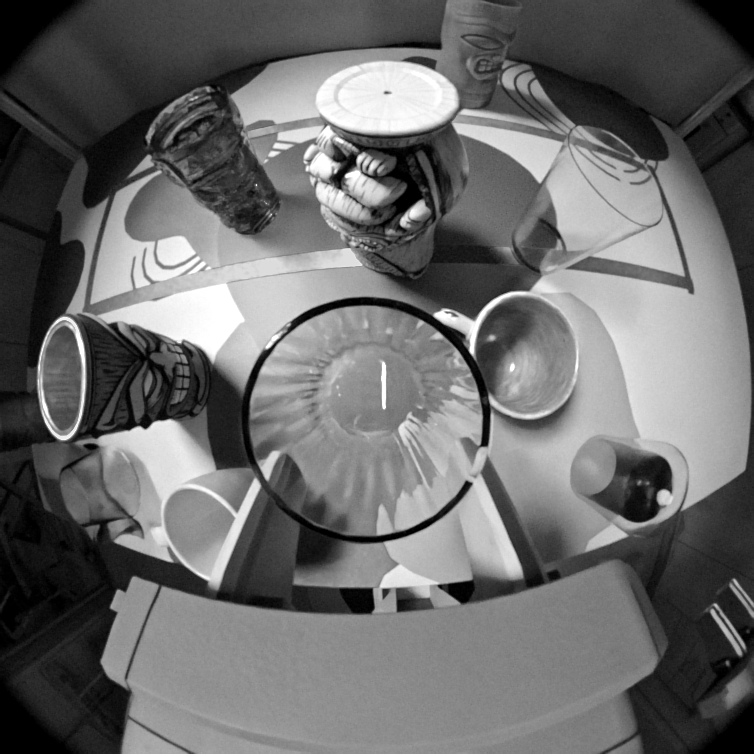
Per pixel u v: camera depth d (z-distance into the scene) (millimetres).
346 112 100
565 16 153
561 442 276
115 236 284
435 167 128
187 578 999
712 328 276
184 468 278
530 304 198
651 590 931
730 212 470
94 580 998
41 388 120
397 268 257
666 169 281
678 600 672
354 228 177
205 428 278
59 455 250
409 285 279
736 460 271
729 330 276
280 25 215
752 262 437
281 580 69
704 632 65
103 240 284
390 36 268
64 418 134
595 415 276
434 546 275
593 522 274
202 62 241
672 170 281
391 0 188
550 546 274
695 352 276
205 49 216
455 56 201
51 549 1002
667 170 281
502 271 279
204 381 263
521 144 282
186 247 282
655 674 544
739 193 383
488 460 86
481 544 68
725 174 411
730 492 577
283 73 287
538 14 167
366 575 275
